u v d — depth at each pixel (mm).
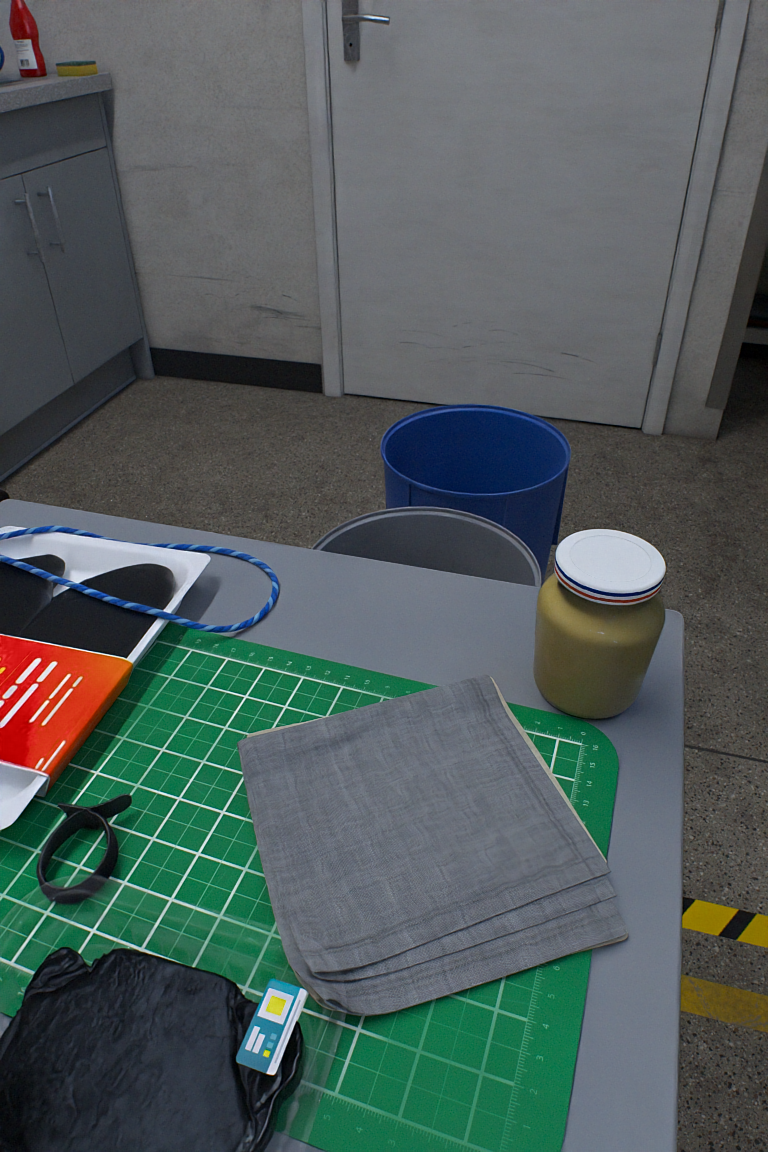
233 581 550
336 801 389
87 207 2185
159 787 408
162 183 2277
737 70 1718
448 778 399
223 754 425
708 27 1688
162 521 1959
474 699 435
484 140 1964
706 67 1734
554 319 2181
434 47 1872
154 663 482
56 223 2023
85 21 2064
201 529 1927
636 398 2245
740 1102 919
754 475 2086
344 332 2393
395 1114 286
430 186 2069
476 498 1054
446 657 485
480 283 2183
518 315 2205
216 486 2088
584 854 362
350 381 2487
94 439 2319
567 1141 279
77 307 2223
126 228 2396
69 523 613
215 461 2196
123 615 485
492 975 323
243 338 2506
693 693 1460
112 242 2321
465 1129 281
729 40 1679
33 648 459
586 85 1826
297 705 452
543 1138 278
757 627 1603
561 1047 303
